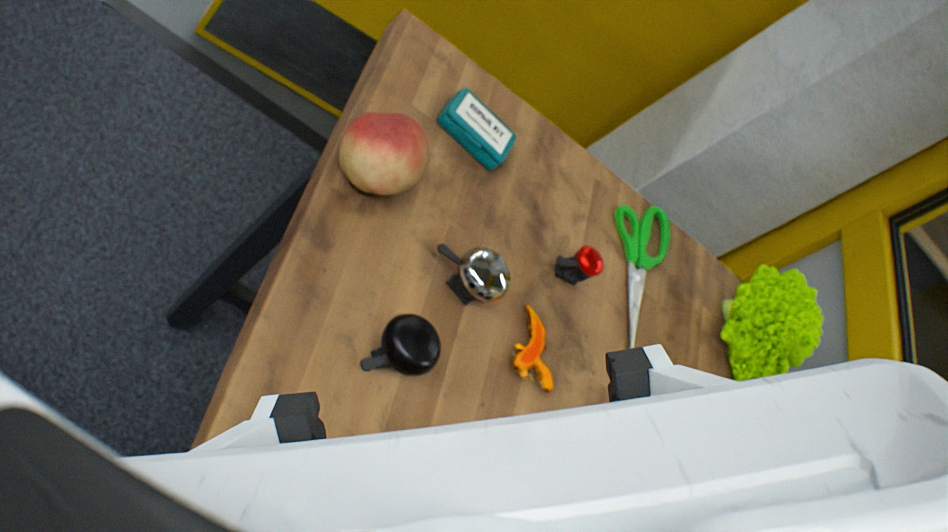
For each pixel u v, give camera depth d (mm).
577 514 142
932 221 3800
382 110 882
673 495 142
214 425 637
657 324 1031
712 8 1551
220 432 637
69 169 1475
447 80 965
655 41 1639
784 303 1030
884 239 1260
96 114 1552
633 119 1629
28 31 1513
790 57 1307
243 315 1600
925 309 3838
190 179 1638
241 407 657
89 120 1538
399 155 766
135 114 1609
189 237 1589
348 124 846
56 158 1465
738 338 1056
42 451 62
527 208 963
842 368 172
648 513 140
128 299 1460
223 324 1565
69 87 1533
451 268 856
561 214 997
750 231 1491
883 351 1144
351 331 752
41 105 1480
